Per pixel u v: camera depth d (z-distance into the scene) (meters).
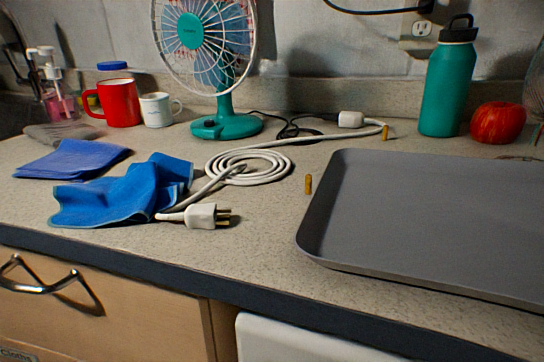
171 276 0.372
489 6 0.674
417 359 0.328
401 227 0.401
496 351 0.266
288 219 0.430
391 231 0.395
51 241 0.428
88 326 0.540
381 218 0.419
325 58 0.816
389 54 0.764
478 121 0.613
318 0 0.770
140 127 0.793
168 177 0.523
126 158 0.630
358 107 0.798
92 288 0.489
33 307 0.576
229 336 0.514
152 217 0.447
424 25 0.683
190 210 0.411
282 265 0.355
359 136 0.683
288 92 0.844
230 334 0.517
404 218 0.417
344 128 0.730
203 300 0.426
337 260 0.322
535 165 0.491
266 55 0.864
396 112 0.773
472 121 0.628
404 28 0.698
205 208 0.413
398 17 0.729
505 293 0.309
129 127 0.795
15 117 1.066
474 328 0.282
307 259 0.361
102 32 1.013
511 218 0.409
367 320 0.298
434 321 0.288
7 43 1.116
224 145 0.670
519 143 0.615
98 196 0.468
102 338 0.541
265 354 0.378
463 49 0.590
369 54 0.778
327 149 0.630
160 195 0.480
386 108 0.777
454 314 0.293
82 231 0.426
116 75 1.012
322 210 0.432
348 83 0.784
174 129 0.771
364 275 0.338
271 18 0.822
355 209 0.439
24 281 0.550
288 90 0.841
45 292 0.460
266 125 0.772
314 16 0.786
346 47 0.789
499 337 0.276
